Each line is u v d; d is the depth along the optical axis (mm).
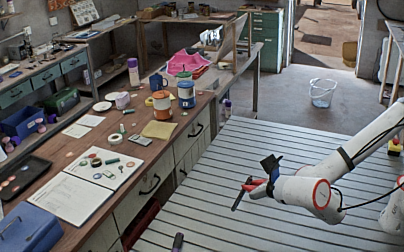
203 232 1250
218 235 1232
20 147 2884
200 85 2143
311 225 1236
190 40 5251
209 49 2772
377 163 1536
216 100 2082
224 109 3158
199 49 2675
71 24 4036
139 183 1363
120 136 1528
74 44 3447
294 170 1546
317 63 4947
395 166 1501
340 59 5097
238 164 1620
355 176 1468
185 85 1717
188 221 1305
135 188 1339
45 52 3310
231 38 2344
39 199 1169
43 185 1260
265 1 4445
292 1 4402
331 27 7040
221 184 1494
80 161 1380
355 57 4966
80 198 1172
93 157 1394
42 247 932
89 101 3672
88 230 1046
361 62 4273
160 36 5442
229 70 2354
